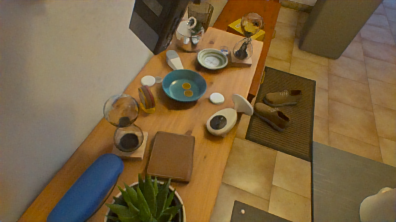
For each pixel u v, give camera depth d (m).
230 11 1.608
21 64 0.338
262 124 1.609
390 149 1.599
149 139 0.537
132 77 0.678
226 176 1.350
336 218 0.512
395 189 0.512
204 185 0.483
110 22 0.496
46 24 0.354
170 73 0.641
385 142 1.632
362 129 1.683
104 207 0.438
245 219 1.201
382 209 0.481
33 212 0.423
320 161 0.596
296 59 2.128
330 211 0.520
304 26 2.293
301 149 1.514
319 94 1.867
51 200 0.437
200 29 0.726
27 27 0.328
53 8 0.356
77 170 0.476
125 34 0.567
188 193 0.469
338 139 1.605
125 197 0.349
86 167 0.481
